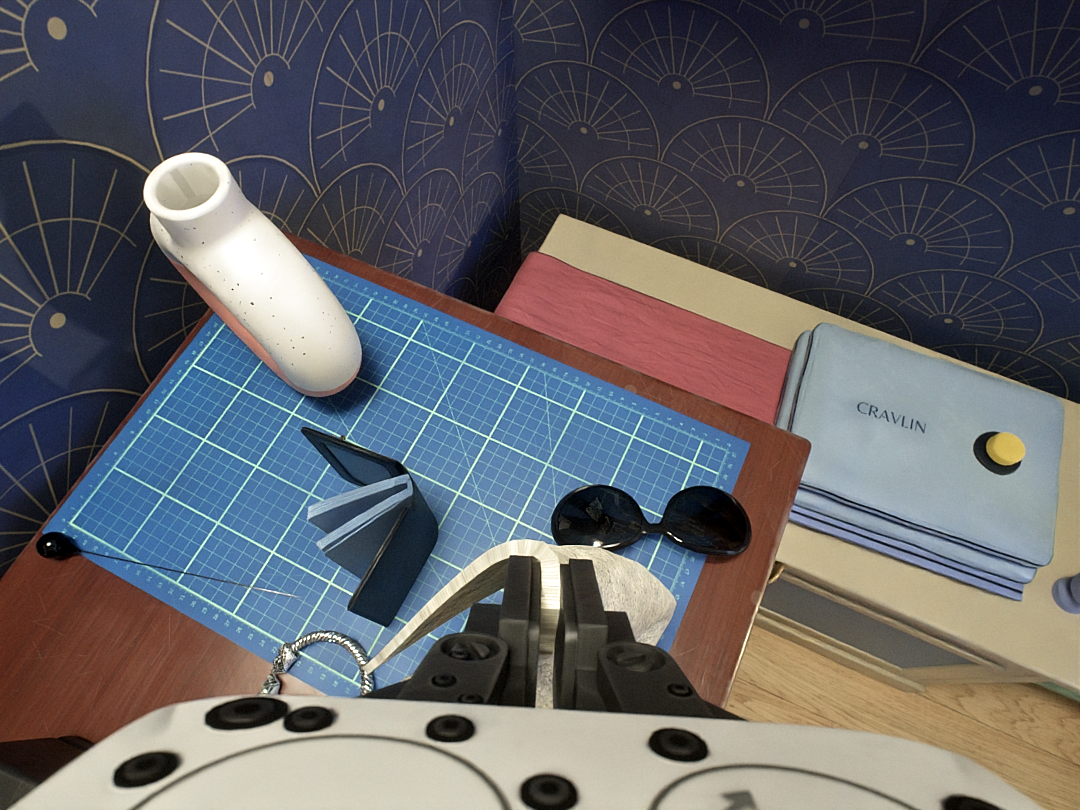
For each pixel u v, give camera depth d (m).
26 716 0.436
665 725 0.071
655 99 0.949
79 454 0.525
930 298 1.045
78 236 0.448
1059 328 0.986
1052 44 0.682
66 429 0.503
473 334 0.547
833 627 1.188
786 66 0.823
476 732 0.067
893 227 0.960
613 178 1.122
